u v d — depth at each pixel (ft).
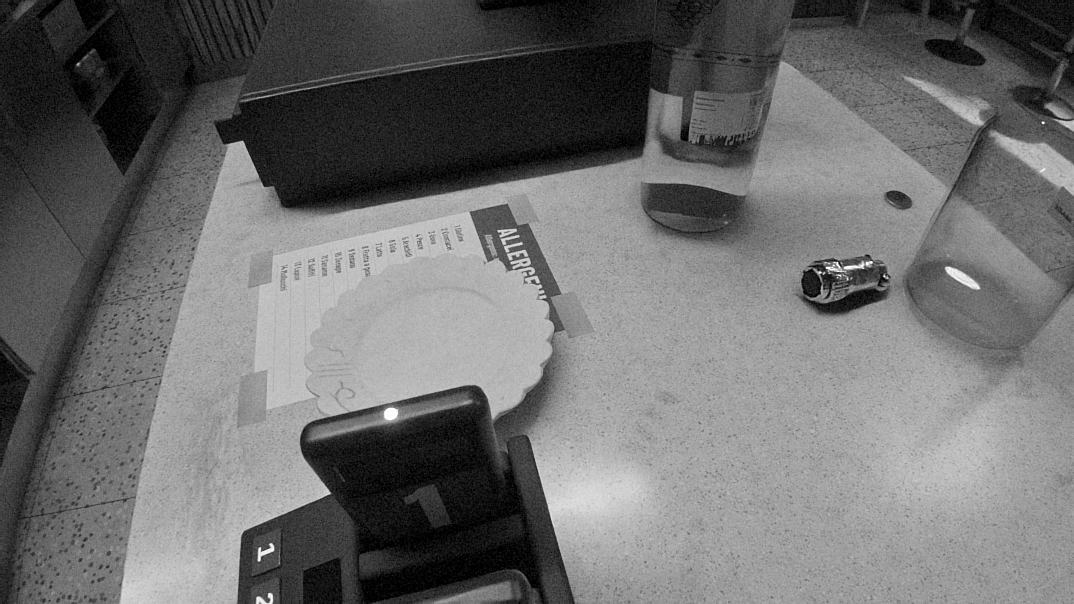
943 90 8.752
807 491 0.918
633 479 0.945
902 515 0.878
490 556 0.737
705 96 1.099
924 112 8.187
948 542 0.840
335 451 0.550
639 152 1.660
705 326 1.178
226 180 1.639
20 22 4.497
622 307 1.223
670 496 0.922
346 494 0.611
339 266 1.342
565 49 1.417
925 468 0.933
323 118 1.373
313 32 1.588
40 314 4.589
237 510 0.918
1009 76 9.293
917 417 1.005
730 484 0.933
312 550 0.750
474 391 0.585
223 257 1.386
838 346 1.130
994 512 0.867
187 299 1.283
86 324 5.538
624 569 0.843
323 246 1.397
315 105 1.344
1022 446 0.948
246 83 1.358
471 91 1.431
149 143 7.773
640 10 1.603
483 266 1.217
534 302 1.137
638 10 1.603
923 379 1.064
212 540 0.881
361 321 1.138
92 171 5.815
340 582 0.705
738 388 1.067
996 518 0.859
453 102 1.439
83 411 4.757
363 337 1.119
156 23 7.957
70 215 5.292
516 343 1.088
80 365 5.142
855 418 1.011
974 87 8.882
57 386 4.939
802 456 0.963
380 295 1.181
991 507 0.873
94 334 5.432
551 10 1.620
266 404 1.067
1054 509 0.858
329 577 0.711
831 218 1.421
